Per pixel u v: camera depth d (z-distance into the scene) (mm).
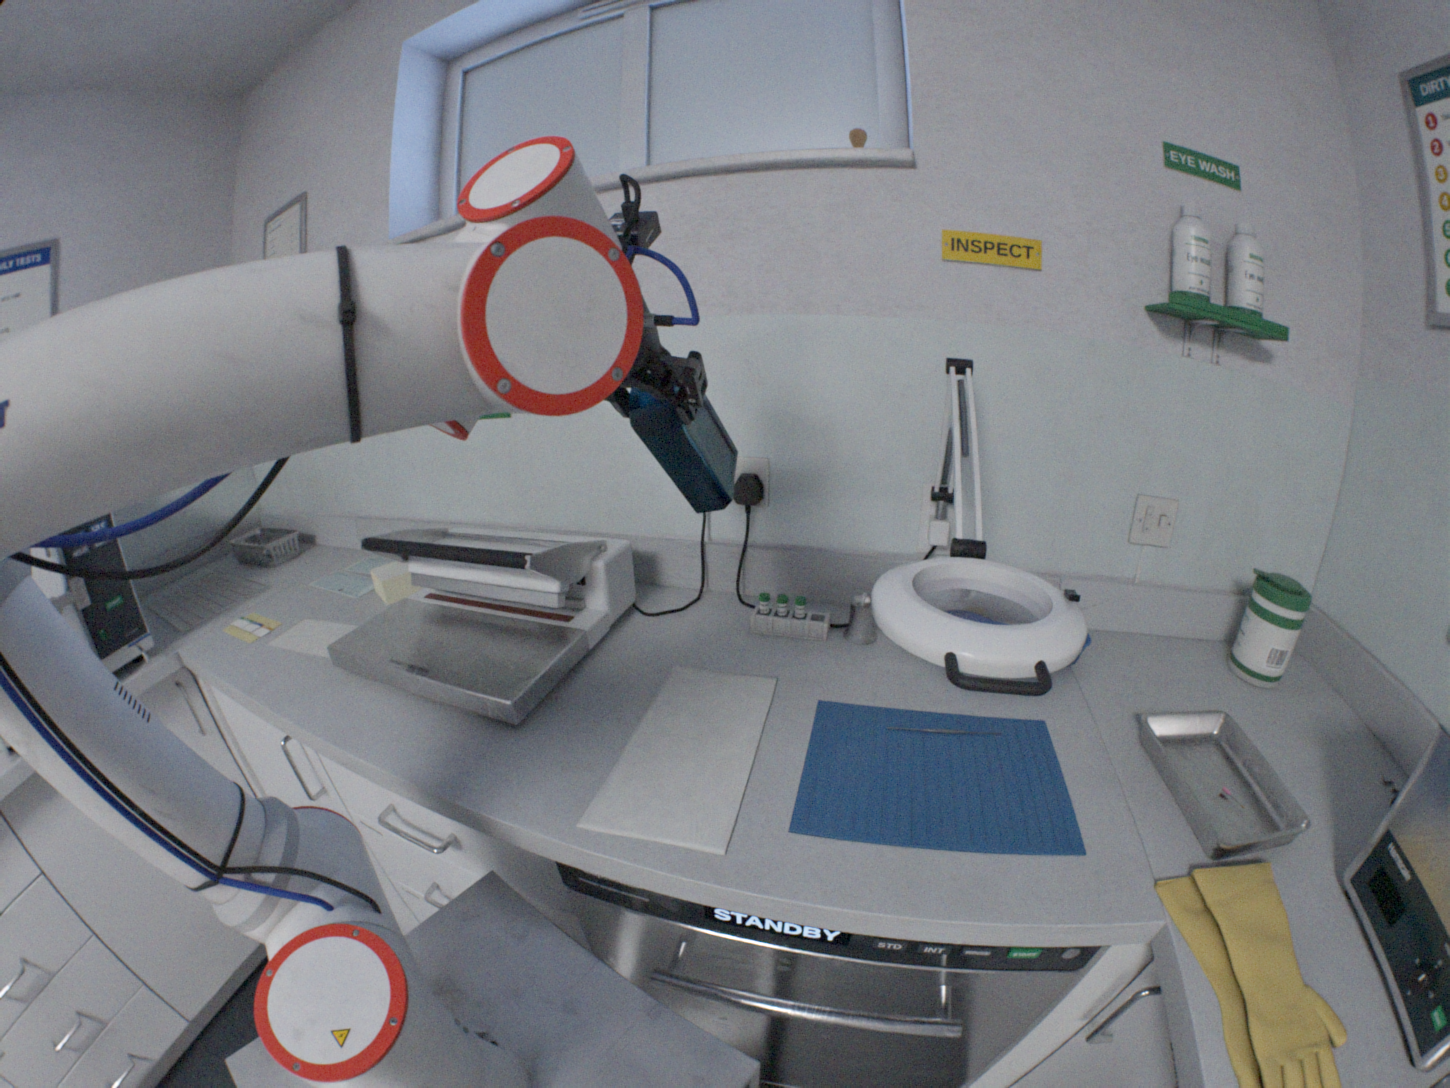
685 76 800
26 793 315
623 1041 358
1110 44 450
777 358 823
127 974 416
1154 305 594
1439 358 293
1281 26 268
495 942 439
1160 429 690
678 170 714
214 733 819
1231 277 523
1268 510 665
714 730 620
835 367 806
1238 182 475
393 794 619
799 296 777
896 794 515
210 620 833
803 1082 683
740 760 573
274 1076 225
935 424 798
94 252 544
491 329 166
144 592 933
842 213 707
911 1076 591
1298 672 625
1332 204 404
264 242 965
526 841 478
